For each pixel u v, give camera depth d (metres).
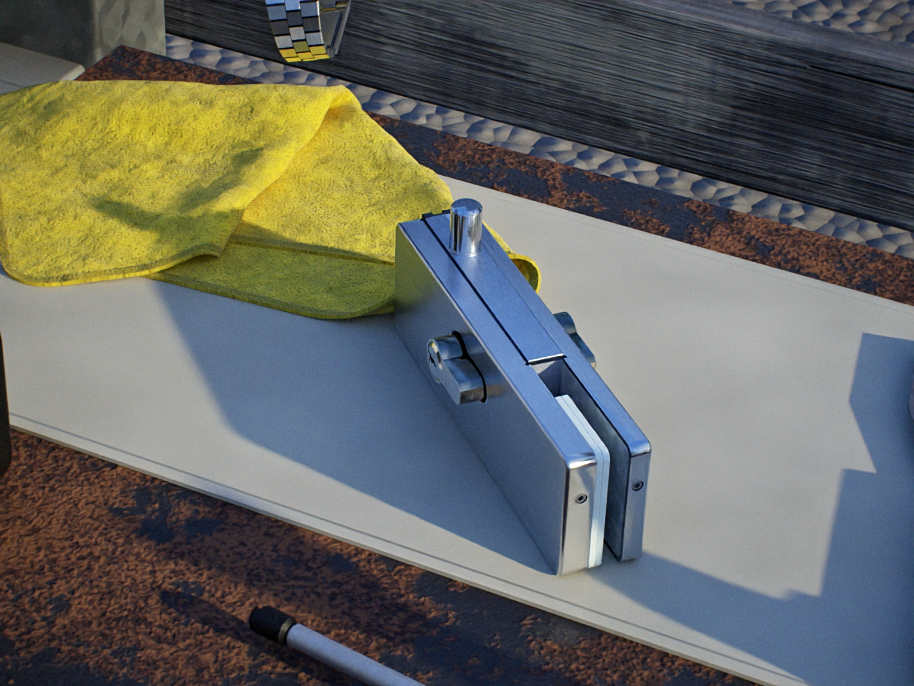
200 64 2.635
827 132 1.250
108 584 0.822
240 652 0.796
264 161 1.030
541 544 0.838
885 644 0.807
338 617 0.812
